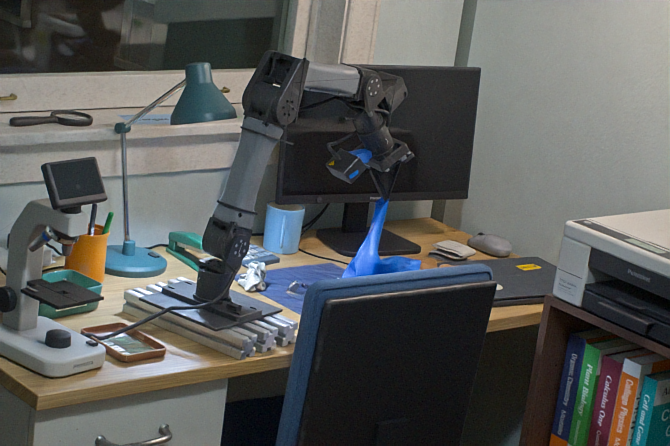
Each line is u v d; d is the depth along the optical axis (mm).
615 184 3535
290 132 3454
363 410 2955
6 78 3233
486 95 3808
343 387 2902
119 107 3426
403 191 3637
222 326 2877
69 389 2636
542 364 3297
